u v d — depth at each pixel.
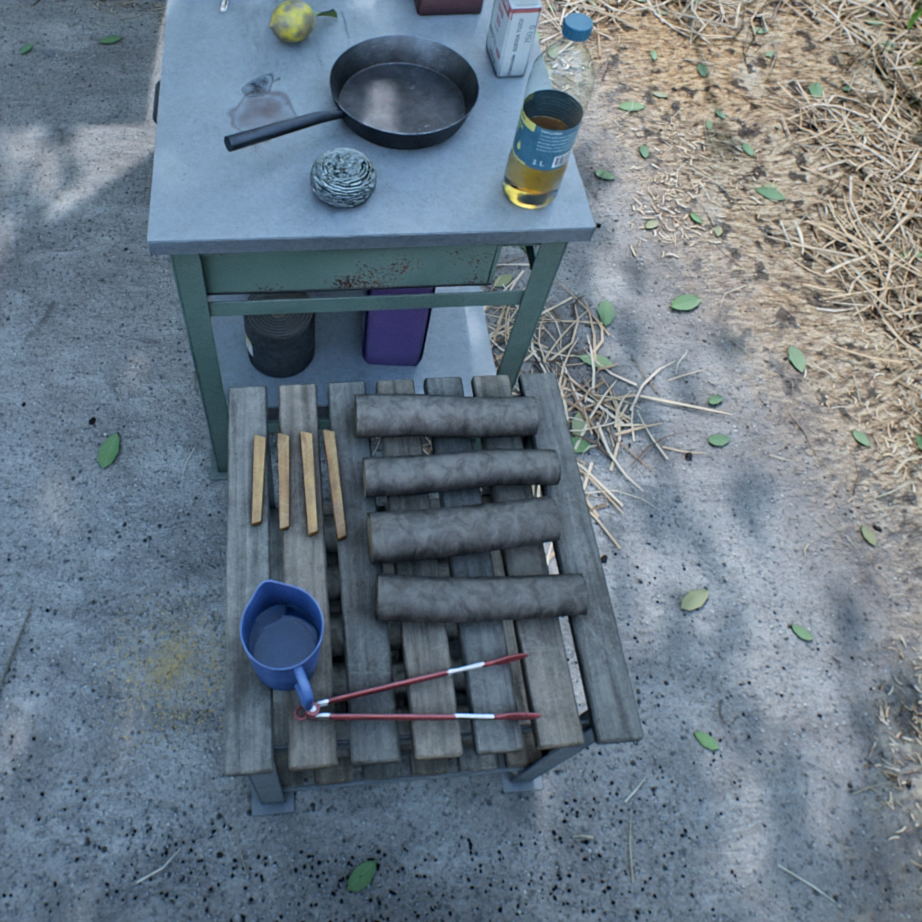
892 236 2.209
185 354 1.894
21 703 1.471
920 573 1.691
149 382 1.849
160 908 1.316
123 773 1.418
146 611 1.575
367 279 1.265
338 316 1.707
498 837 1.392
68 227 2.092
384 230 1.132
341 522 1.102
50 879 1.329
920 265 2.157
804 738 1.504
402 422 1.151
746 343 1.991
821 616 1.630
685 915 1.345
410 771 1.440
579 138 2.364
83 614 1.562
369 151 1.216
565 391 1.891
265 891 1.333
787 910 1.355
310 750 0.959
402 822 1.397
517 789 1.431
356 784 1.319
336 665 1.342
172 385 1.847
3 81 2.376
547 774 1.449
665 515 1.733
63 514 1.667
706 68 2.562
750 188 2.286
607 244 2.147
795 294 2.084
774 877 1.380
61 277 2.003
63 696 1.481
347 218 1.140
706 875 1.377
